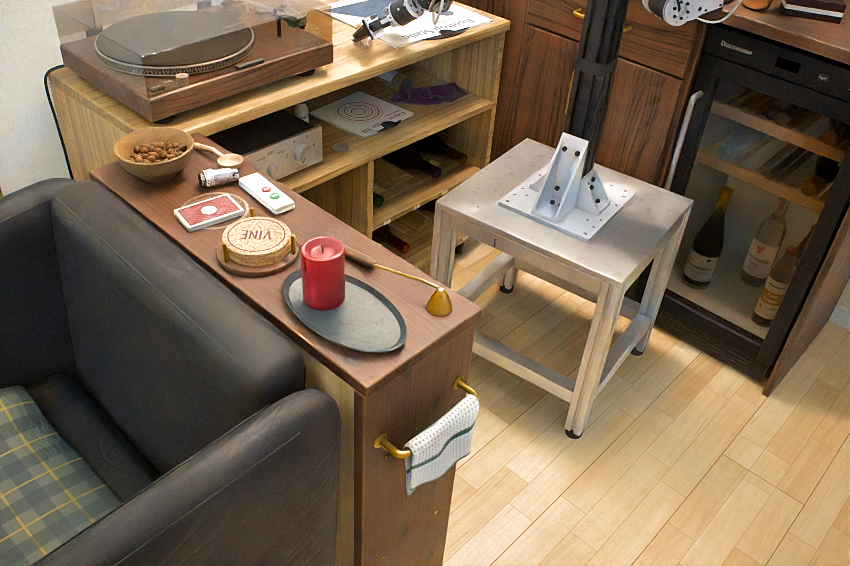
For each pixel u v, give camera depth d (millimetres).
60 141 1629
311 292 953
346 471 1009
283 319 958
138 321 993
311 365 949
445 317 979
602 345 1577
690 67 1687
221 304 917
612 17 1406
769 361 1871
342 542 1125
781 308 1788
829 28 1518
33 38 1483
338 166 1706
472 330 1016
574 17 1816
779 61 1552
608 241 1581
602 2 1403
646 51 1724
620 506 1627
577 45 1844
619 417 1831
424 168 2056
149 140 1231
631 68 1769
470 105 1997
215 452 773
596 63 1468
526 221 1623
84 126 1493
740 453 1761
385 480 1035
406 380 946
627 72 1781
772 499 1660
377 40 1731
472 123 2109
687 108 1696
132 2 1440
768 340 1849
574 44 1849
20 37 1463
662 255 1815
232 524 786
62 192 1102
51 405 1200
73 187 1109
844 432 1829
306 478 850
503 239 1604
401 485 1081
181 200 1160
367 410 909
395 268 1055
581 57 1483
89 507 1038
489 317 2098
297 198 1182
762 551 1553
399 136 1836
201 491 748
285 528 869
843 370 2006
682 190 1855
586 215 1637
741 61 1608
